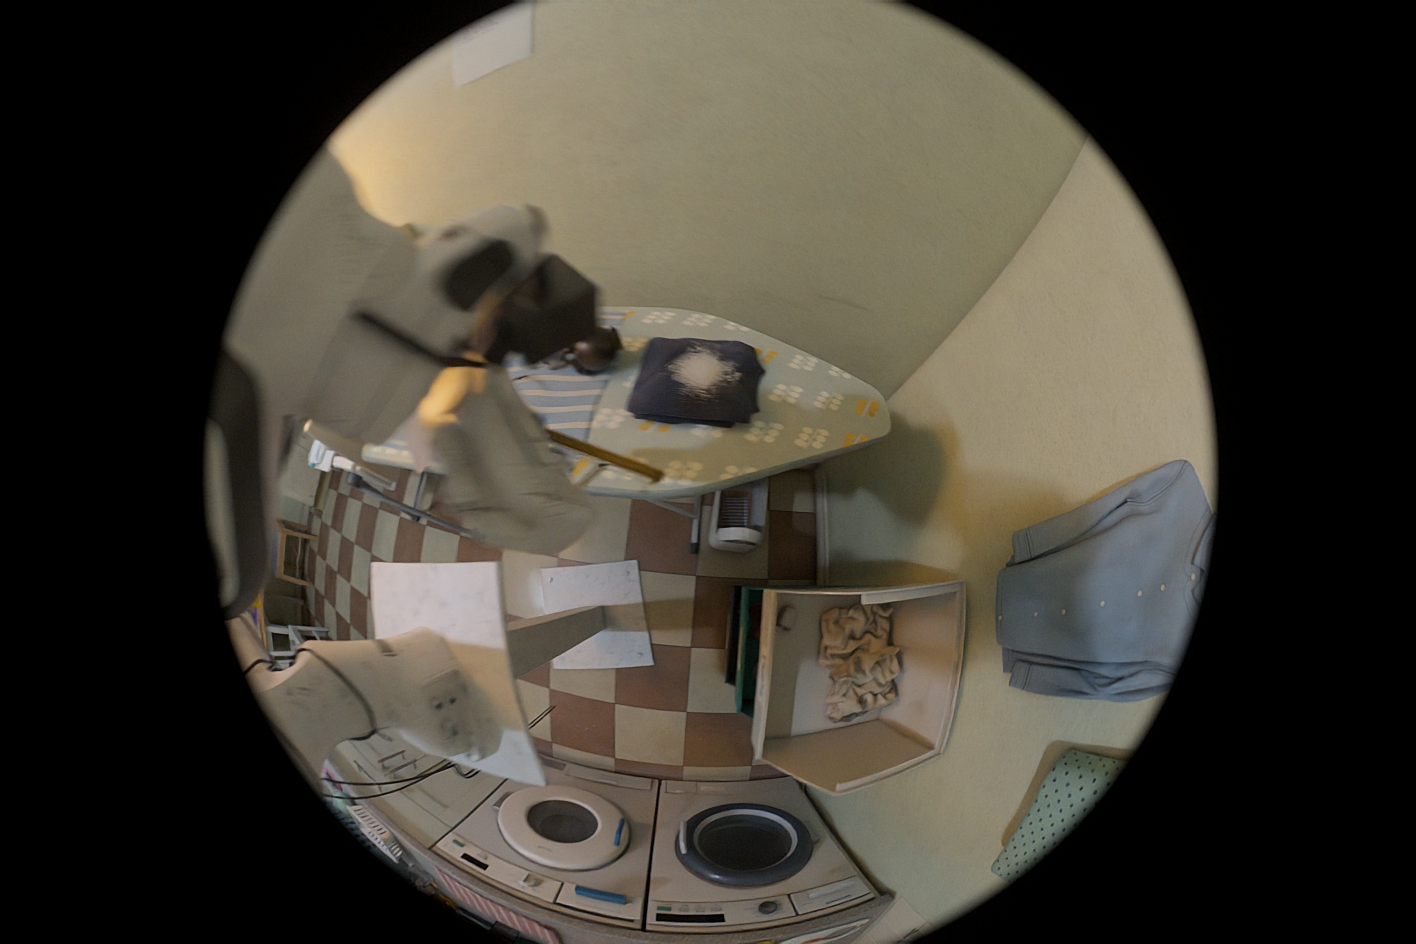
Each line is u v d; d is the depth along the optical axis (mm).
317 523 869
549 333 115
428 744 132
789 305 546
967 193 195
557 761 760
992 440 406
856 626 580
